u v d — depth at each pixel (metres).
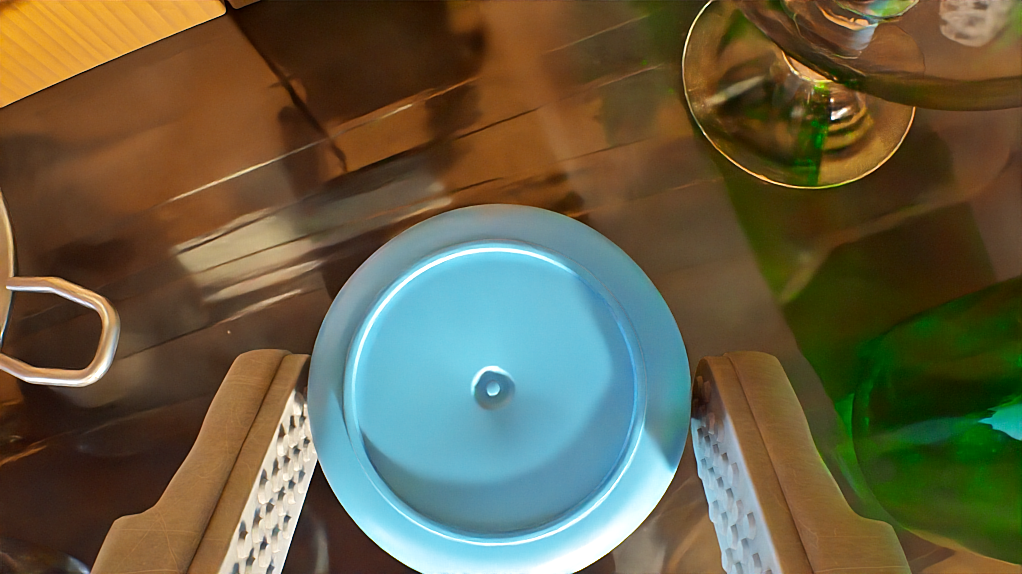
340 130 0.211
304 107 0.213
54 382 0.145
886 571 0.073
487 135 0.208
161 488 0.195
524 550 0.092
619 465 0.092
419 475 0.094
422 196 0.206
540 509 0.093
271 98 0.215
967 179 0.198
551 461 0.094
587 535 0.092
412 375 0.097
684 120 0.206
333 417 0.097
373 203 0.207
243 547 0.080
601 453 0.094
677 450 0.095
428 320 0.098
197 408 0.199
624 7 0.213
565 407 0.095
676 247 0.199
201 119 0.215
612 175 0.204
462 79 0.212
